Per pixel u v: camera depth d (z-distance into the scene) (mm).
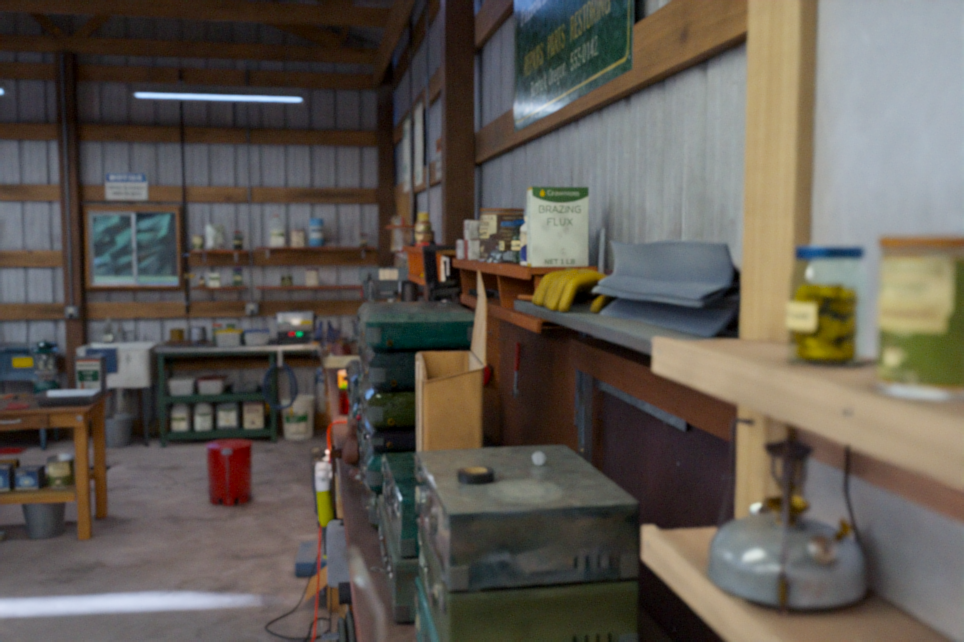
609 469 2322
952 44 927
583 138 2704
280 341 8208
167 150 8315
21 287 8188
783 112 1205
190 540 5460
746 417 1322
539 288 2053
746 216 1312
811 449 1067
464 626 1484
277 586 4731
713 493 1715
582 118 2710
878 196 1052
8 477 5422
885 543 1050
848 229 1112
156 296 8408
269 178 8502
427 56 5612
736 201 1735
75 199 8042
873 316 1065
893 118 1023
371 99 8610
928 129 965
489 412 3912
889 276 812
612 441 2295
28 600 4544
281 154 8503
